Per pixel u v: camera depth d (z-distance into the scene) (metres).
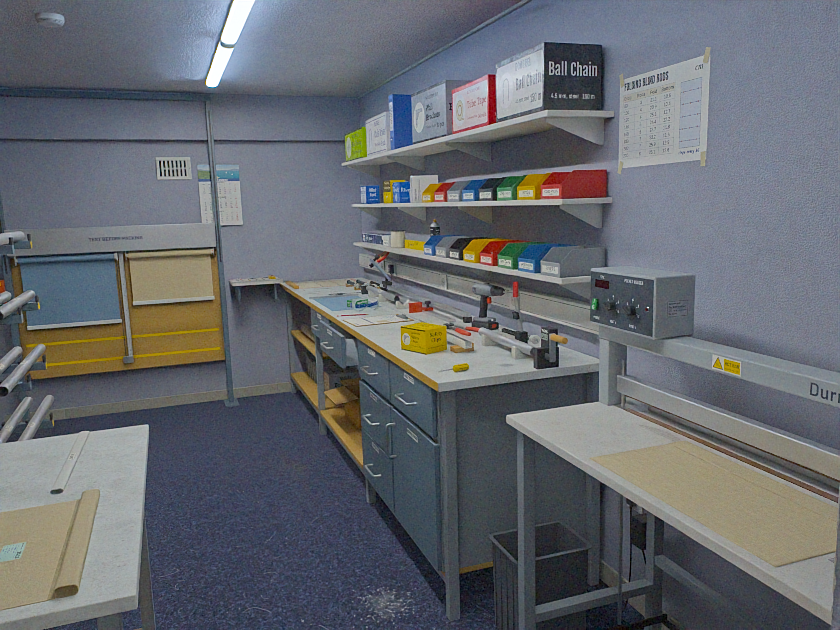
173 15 2.996
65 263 4.839
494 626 2.466
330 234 5.583
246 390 5.522
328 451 4.251
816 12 1.675
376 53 3.861
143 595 2.111
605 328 2.111
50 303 4.841
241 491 3.697
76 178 4.902
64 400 5.086
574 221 2.721
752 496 1.482
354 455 3.699
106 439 1.979
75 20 3.040
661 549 2.283
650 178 2.280
